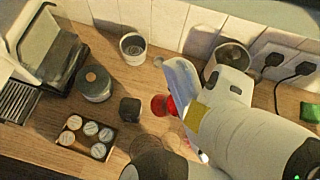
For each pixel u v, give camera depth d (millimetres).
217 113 283
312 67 596
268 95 748
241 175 219
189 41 693
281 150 191
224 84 318
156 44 766
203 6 142
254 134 216
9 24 489
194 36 662
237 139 228
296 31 139
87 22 769
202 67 765
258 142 208
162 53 772
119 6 637
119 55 758
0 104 637
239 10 137
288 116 730
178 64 365
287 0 123
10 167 1454
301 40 553
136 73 742
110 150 645
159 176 204
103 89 624
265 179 192
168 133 686
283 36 558
